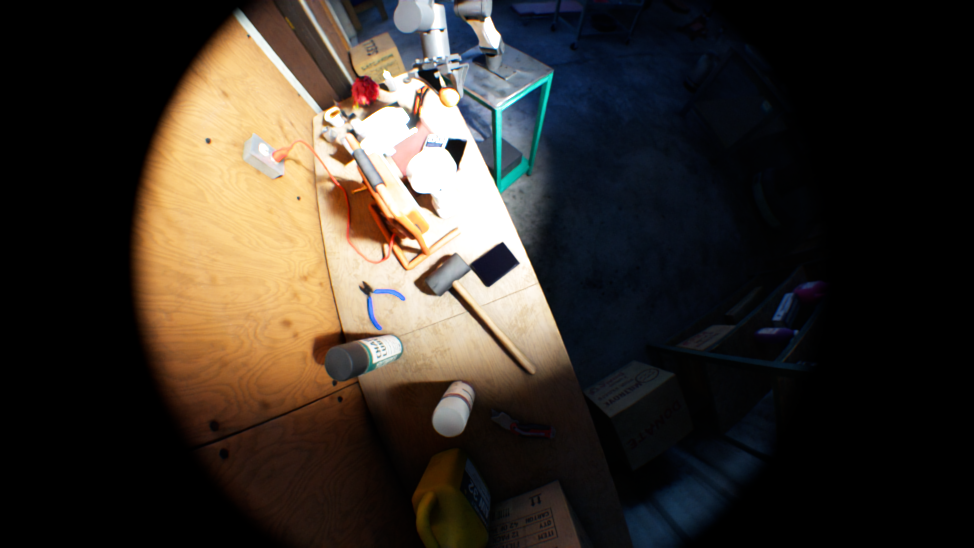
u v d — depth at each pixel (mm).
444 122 692
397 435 521
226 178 339
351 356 356
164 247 193
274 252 443
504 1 2195
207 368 215
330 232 644
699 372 1014
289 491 236
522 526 357
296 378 380
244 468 193
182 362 180
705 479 745
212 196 300
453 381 542
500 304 572
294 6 794
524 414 515
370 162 387
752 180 1474
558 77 1827
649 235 1493
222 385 228
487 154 1410
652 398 919
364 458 441
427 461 503
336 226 646
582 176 1610
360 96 672
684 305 1378
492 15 2119
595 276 1467
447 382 542
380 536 329
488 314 569
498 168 1189
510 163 1387
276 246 455
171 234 208
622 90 1767
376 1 2001
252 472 201
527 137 1703
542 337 549
